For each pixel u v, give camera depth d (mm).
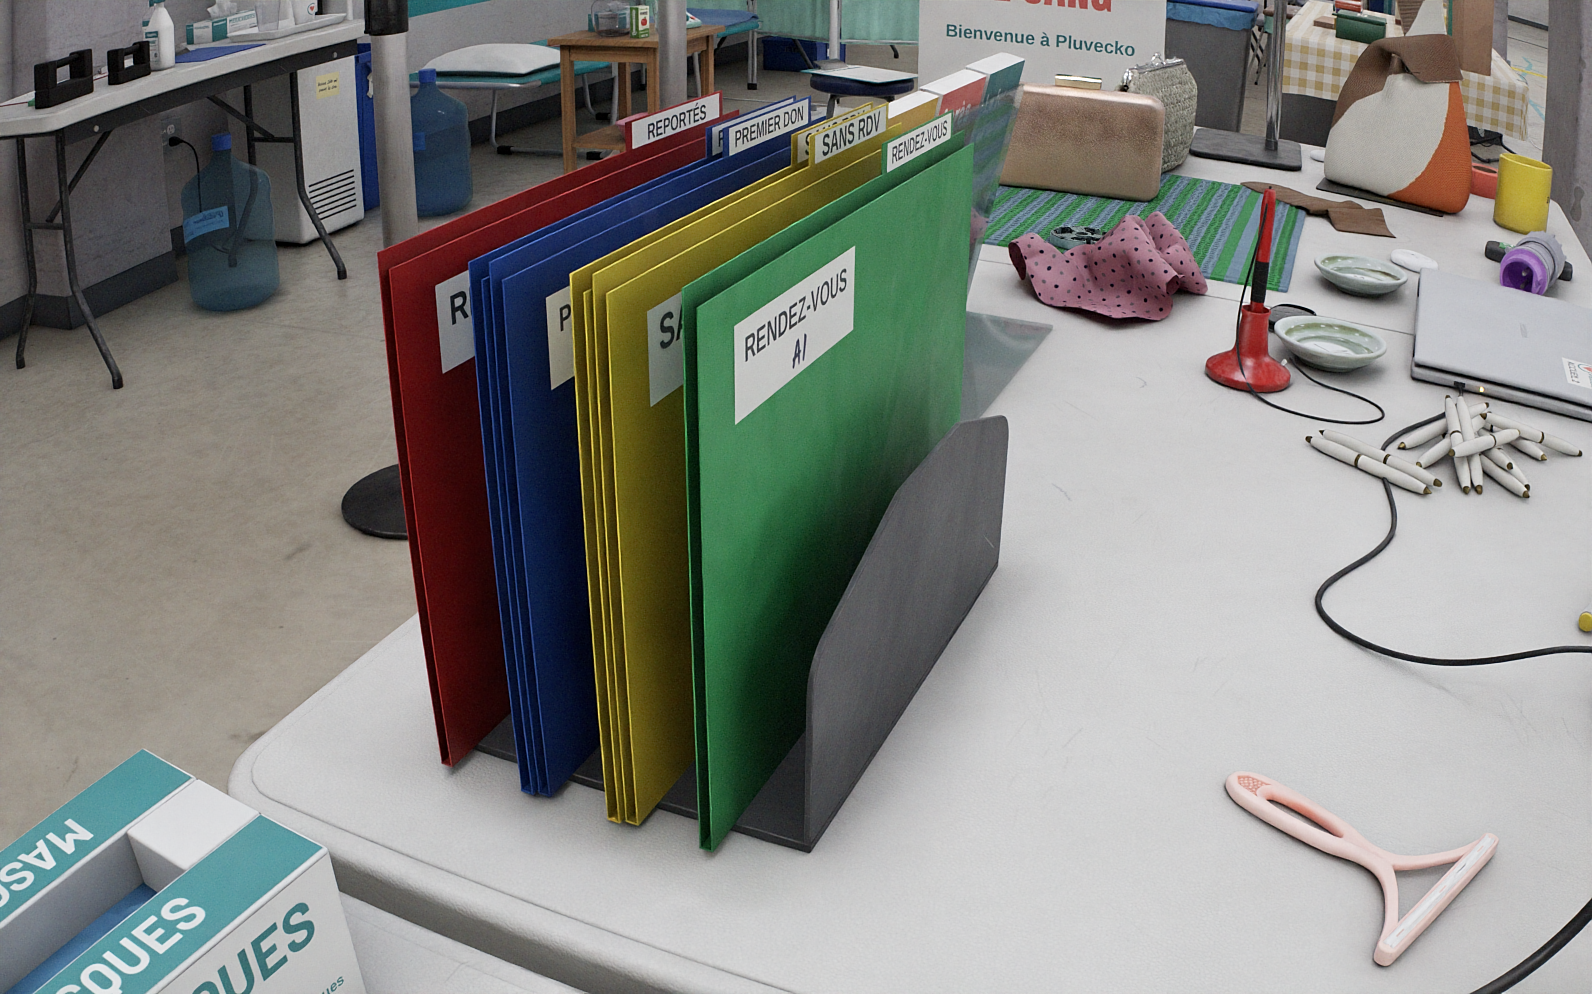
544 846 546
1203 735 614
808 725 516
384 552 2314
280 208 4041
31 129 2594
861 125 642
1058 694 645
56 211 2956
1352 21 3499
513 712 552
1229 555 768
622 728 534
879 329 600
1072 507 821
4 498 2508
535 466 509
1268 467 876
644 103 6183
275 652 2025
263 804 564
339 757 594
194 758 1776
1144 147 1466
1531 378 993
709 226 519
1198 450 898
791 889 526
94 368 3176
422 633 555
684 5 2915
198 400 2954
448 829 553
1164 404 969
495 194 4606
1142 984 475
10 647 2005
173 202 3997
